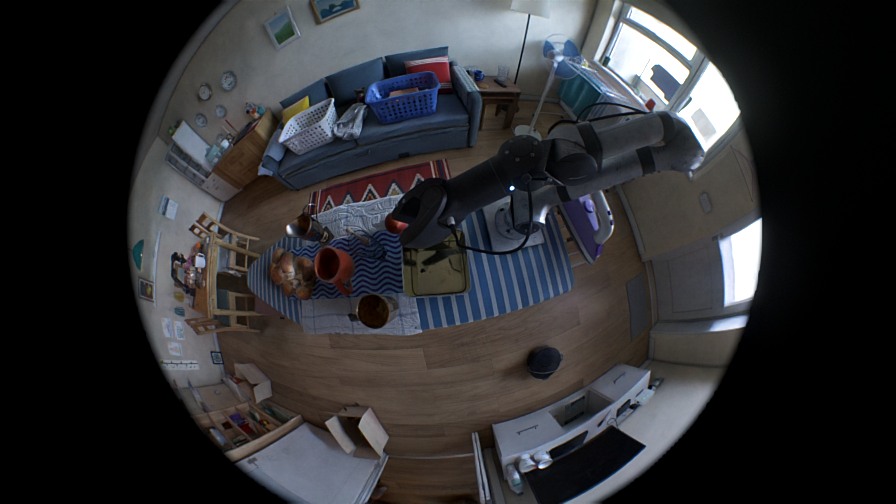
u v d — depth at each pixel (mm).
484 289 422
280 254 417
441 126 1329
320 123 1028
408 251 426
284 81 1006
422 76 1171
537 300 403
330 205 1539
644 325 950
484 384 1007
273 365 978
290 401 833
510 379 1005
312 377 994
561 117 1869
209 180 1130
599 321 1079
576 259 1284
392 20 866
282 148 1253
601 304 1129
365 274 442
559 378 952
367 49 1100
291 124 1136
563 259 433
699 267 451
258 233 1497
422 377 1047
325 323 397
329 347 1116
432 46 1228
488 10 833
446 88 1322
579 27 768
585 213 408
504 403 926
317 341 1128
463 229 474
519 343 1105
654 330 843
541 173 206
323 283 434
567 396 866
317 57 962
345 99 1347
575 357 1001
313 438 551
